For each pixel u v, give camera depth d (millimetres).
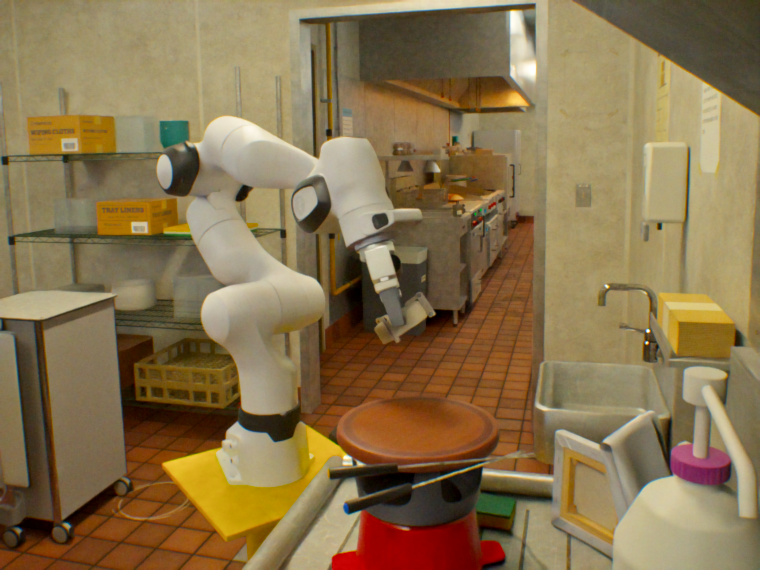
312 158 1283
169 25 3745
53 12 3922
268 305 1272
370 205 1042
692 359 1132
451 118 10265
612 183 3265
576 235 3341
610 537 971
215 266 1351
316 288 1361
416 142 7935
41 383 2474
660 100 2203
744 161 1143
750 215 1100
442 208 6388
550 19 3235
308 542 1028
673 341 1186
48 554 2497
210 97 3739
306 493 1107
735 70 771
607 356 3381
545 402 1925
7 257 4242
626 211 3265
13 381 2387
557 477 1049
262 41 3619
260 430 1302
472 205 6503
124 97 3876
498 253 9005
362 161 1061
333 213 1091
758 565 597
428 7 3372
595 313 3368
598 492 1007
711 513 614
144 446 3435
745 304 1121
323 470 1187
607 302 3346
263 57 3630
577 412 1550
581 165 3290
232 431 1382
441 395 4093
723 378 618
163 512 2795
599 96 3227
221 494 1282
